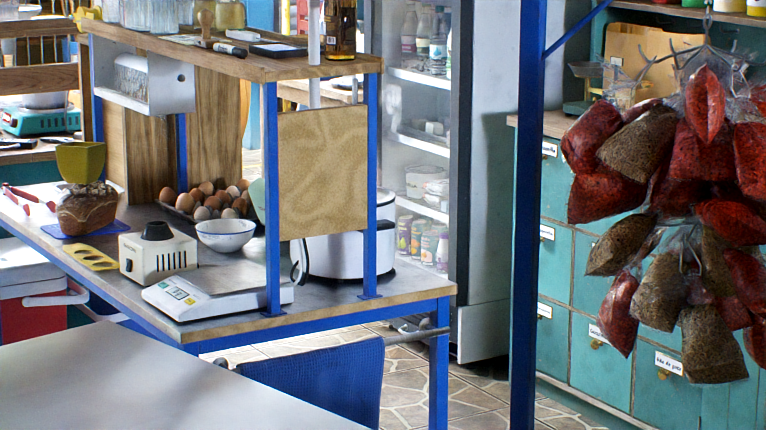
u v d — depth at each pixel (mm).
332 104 5414
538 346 4608
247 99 7511
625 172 1593
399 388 4754
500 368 4940
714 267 1612
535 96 1688
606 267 1573
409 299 2870
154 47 3003
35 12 4681
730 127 1572
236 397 1972
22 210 3507
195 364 2098
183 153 3540
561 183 4402
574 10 4792
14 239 4133
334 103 5400
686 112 1495
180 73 3075
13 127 4427
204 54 2795
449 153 4716
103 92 3275
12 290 3877
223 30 3135
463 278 4792
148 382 2027
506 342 4941
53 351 2151
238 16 3127
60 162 3265
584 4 4809
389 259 2950
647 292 1641
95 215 3275
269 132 2634
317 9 2661
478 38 4616
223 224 3221
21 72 4164
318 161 2702
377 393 2800
